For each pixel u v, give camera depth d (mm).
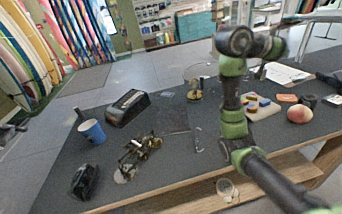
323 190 1103
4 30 2703
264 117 689
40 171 1678
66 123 2363
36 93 3137
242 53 352
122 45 4970
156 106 914
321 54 2808
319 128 601
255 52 359
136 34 4879
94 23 4033
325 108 680
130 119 835
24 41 2996
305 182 1125
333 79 759
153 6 4438
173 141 671
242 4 2401
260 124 667
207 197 956
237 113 438
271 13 3222
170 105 881
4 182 1638
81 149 725
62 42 4086
